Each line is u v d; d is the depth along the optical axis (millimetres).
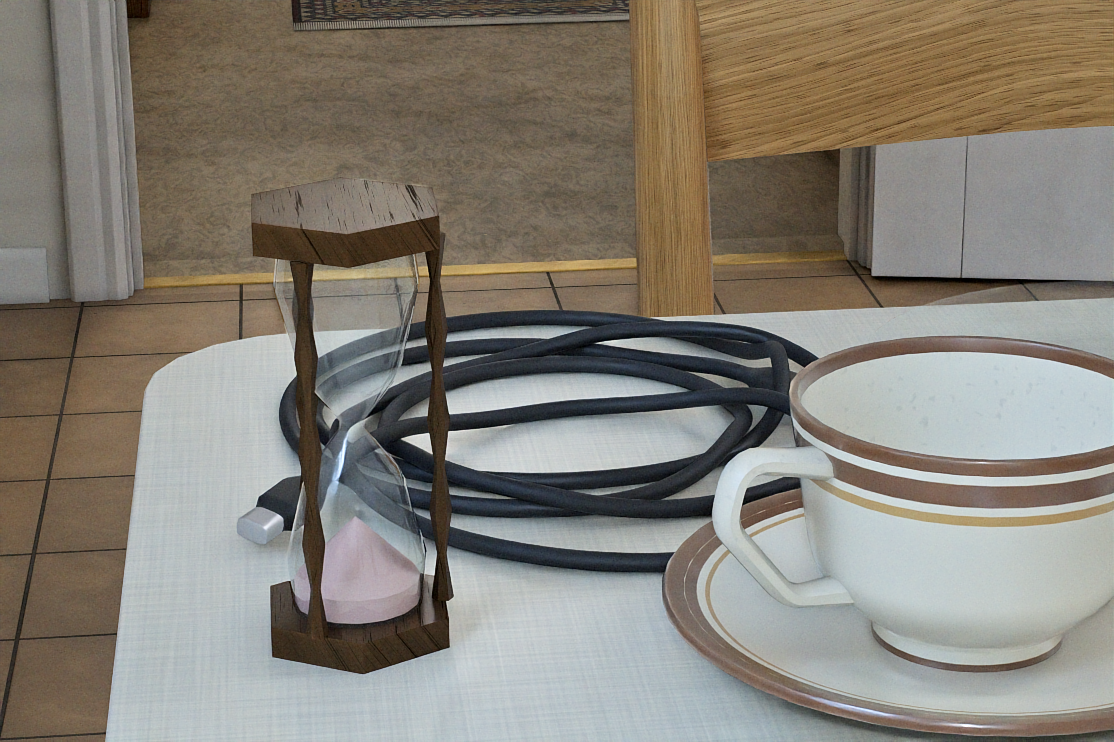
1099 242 3394
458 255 3572
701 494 746
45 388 3082
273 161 4049
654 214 1059
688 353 862
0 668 2377
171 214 3774
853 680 604
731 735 607
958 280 3446
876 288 3416
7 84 3309
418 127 4242
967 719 572
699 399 798
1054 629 609
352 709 622
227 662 646
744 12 1056
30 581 2558
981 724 569
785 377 795
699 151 1058
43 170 3349
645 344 871
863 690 595
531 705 623
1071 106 1115
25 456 2875
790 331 882
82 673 2365
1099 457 586
